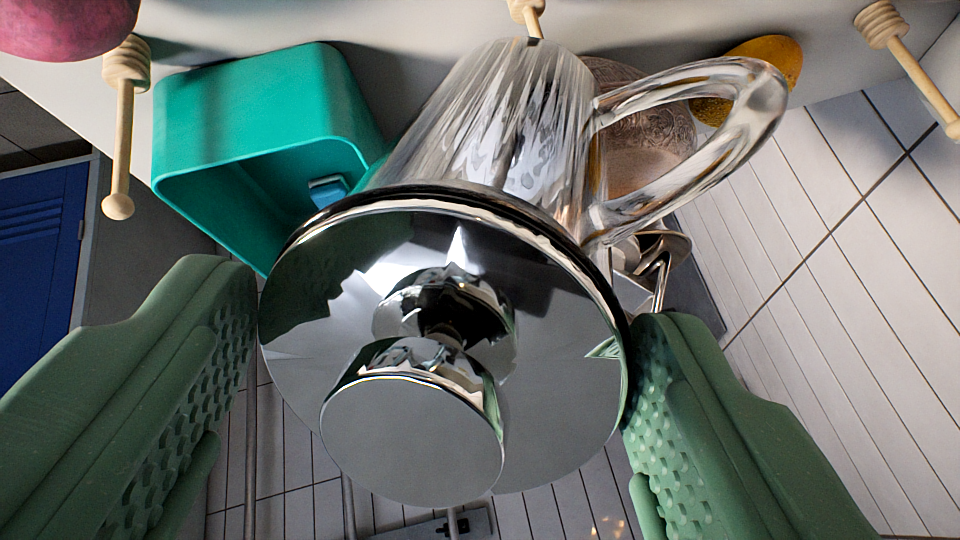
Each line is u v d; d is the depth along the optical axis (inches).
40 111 59.45
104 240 56.66
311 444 63.50
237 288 4.04
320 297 4.34
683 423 3.49
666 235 13.99
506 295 4.00
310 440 63.68
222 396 4.08
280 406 65.88
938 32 18.54
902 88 21.15
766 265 33.71
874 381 27.17
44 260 54.84
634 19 15.19
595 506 56.61
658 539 3.76
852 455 30.99
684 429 3.47
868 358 27.05
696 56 16.95
